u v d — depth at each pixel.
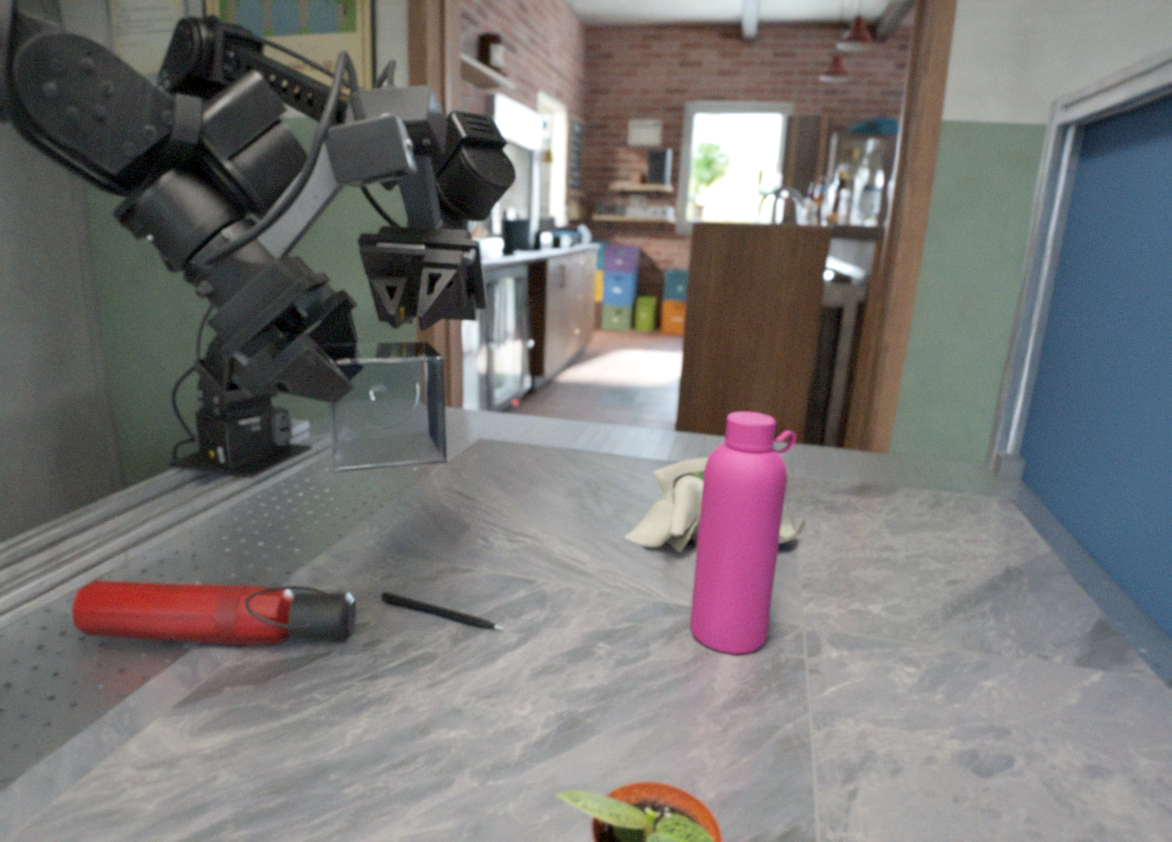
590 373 5.318
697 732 0.563
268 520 0.924
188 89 0.919
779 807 0.492
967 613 0.747
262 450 1.037
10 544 0.768
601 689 0.610
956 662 0.661
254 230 0.434
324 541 0.870
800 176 6.431
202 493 0.933
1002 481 1.150
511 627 0.697
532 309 4.529
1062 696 0.611
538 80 5.660
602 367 5.544
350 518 0.937
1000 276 1.380
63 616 0.693
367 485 1.051
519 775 0.514
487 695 0.598
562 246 4.745
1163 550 0.732
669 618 0.722
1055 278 1.093
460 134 0.611
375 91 0.549
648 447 1.267
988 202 1.350
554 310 4.703
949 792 0.504
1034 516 1.011
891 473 1.173
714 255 2.498
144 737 0.534
